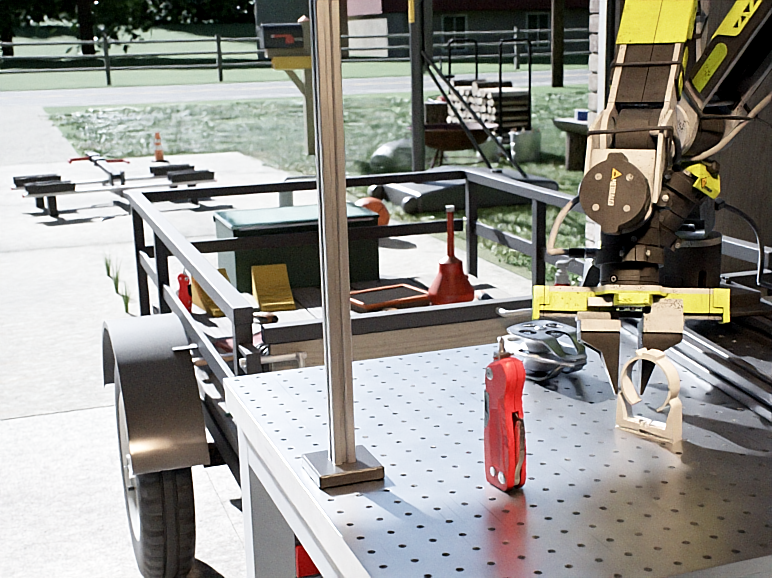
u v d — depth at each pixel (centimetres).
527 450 103.4
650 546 83.8
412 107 758.3
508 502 92.2
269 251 346.0
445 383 123.7
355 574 84.4
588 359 131.2
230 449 221.1
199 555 261.3
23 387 392.0
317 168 93.0
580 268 290.7
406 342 191.6
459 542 85.2
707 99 110.9
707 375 121.5
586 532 86.4
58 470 315.5
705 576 80.4
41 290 543.7
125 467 246.8
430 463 100.9
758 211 414.2
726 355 120.9
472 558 82.6
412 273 559.6
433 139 914.5
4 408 370.2
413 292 322.7
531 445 104.6
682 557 82.0
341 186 92.5
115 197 856.8
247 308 183.6
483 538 85.8
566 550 83.5
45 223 742.9
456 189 740.5
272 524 127.4
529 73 1033.2
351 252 355.0
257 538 127.1
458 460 101.5
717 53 108.0
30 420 357.7
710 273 139.9
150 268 299.4
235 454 218.4
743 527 86.6
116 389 255.2
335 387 96.3
